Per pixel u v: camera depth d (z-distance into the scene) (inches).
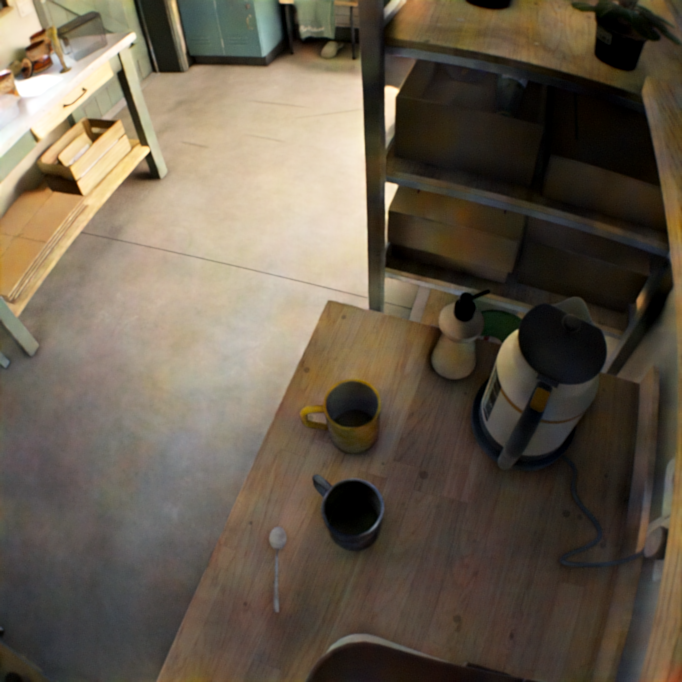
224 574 27.63
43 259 80.88
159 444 70.93
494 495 29.26
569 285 36.97
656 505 26.12
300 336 79.55
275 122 112.38
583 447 30.35
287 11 121.18
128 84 84.12
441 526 28.52
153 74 134.13
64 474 68.69
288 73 126.03
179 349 79.63
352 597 26.61
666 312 32.99
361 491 27.83
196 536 63.42
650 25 20.58
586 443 30.47
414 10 27.29
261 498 30.14
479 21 26.25
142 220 97.08
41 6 77.31
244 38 121.42
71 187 88.27
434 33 25.12
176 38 123.04
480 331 29.88
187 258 90.22
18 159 66.54
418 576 27.01
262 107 116.72
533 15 27.19
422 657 14.60
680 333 9.58
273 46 128.16
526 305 38.11
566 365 23.29
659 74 23.20
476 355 34.61
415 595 26.42
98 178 90.99
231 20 117.48
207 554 62.05
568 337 24.04
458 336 29.72
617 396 32.05
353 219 92.71
